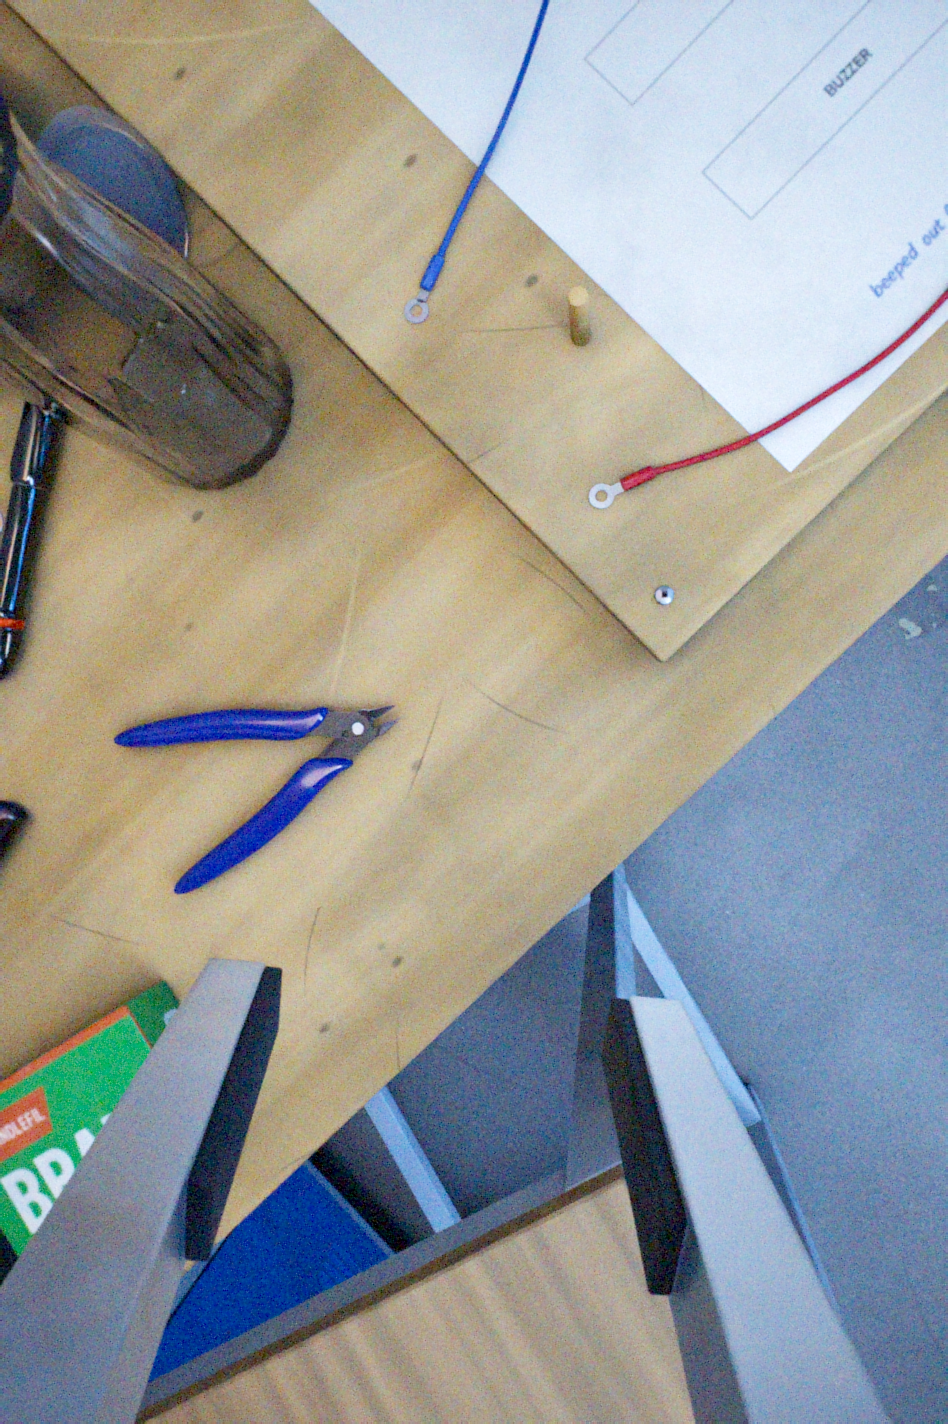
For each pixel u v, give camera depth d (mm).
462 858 450
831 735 1305
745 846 1320
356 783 454
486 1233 441
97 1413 60
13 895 474
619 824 442
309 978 459
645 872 1335
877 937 1305
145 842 466
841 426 410
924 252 404
